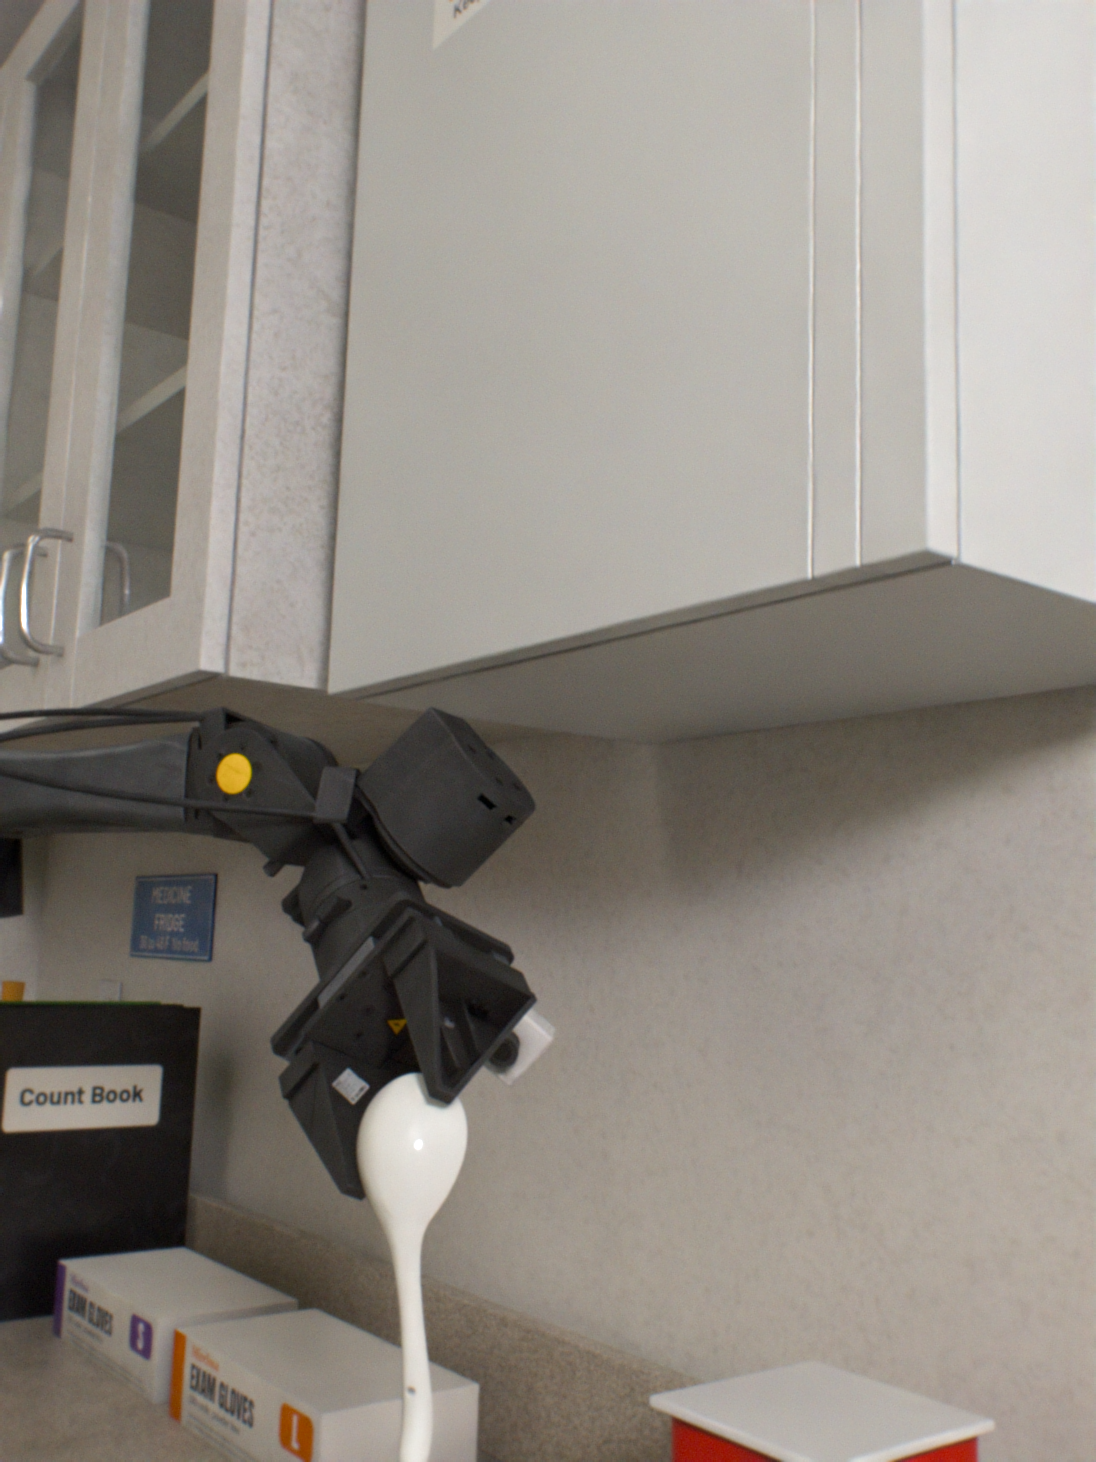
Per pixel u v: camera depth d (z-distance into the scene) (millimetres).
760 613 630
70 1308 1290
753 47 640
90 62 1287
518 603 735
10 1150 1371
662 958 1016
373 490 873
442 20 873
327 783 724
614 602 672
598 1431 954
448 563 794
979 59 580
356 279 925
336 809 715
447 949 629
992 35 588
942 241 552
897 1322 821
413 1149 566
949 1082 812
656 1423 912
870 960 868
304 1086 640
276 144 1001
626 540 670
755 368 614
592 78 738
